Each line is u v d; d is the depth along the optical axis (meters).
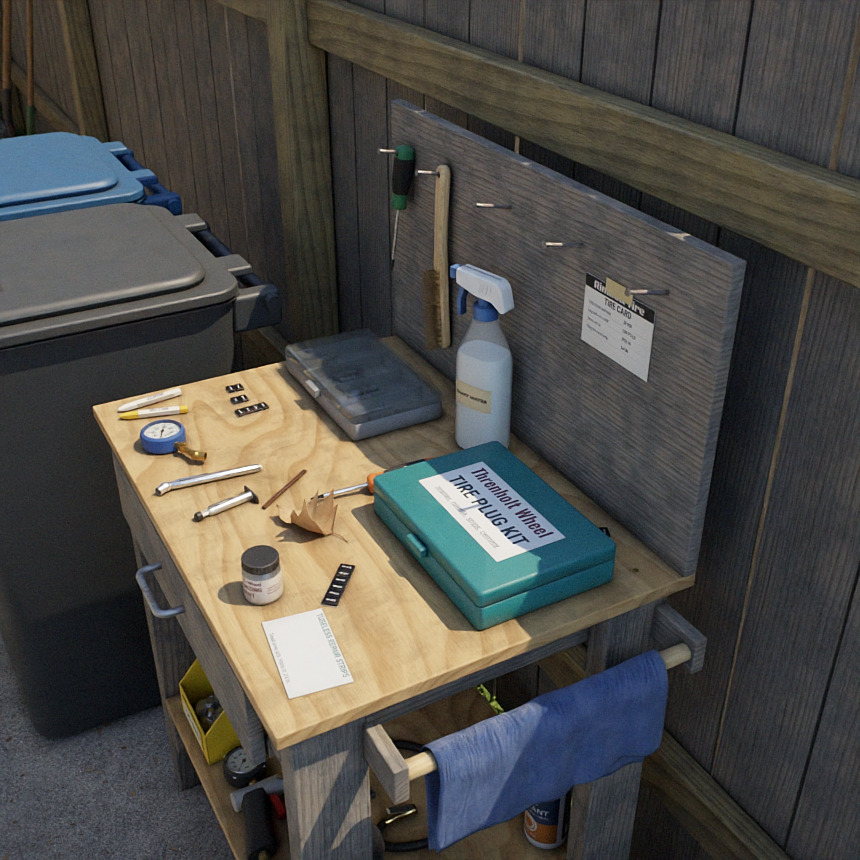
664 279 1.157
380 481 1.341
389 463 1.479
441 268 1.570
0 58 5.699
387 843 1.602
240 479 1.442
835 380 1.148
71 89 4.492
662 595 1.257
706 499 1.213
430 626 1.188
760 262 1.204
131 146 3.789
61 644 1.978
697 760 1.570
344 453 1.501
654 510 1.282
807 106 1.090
